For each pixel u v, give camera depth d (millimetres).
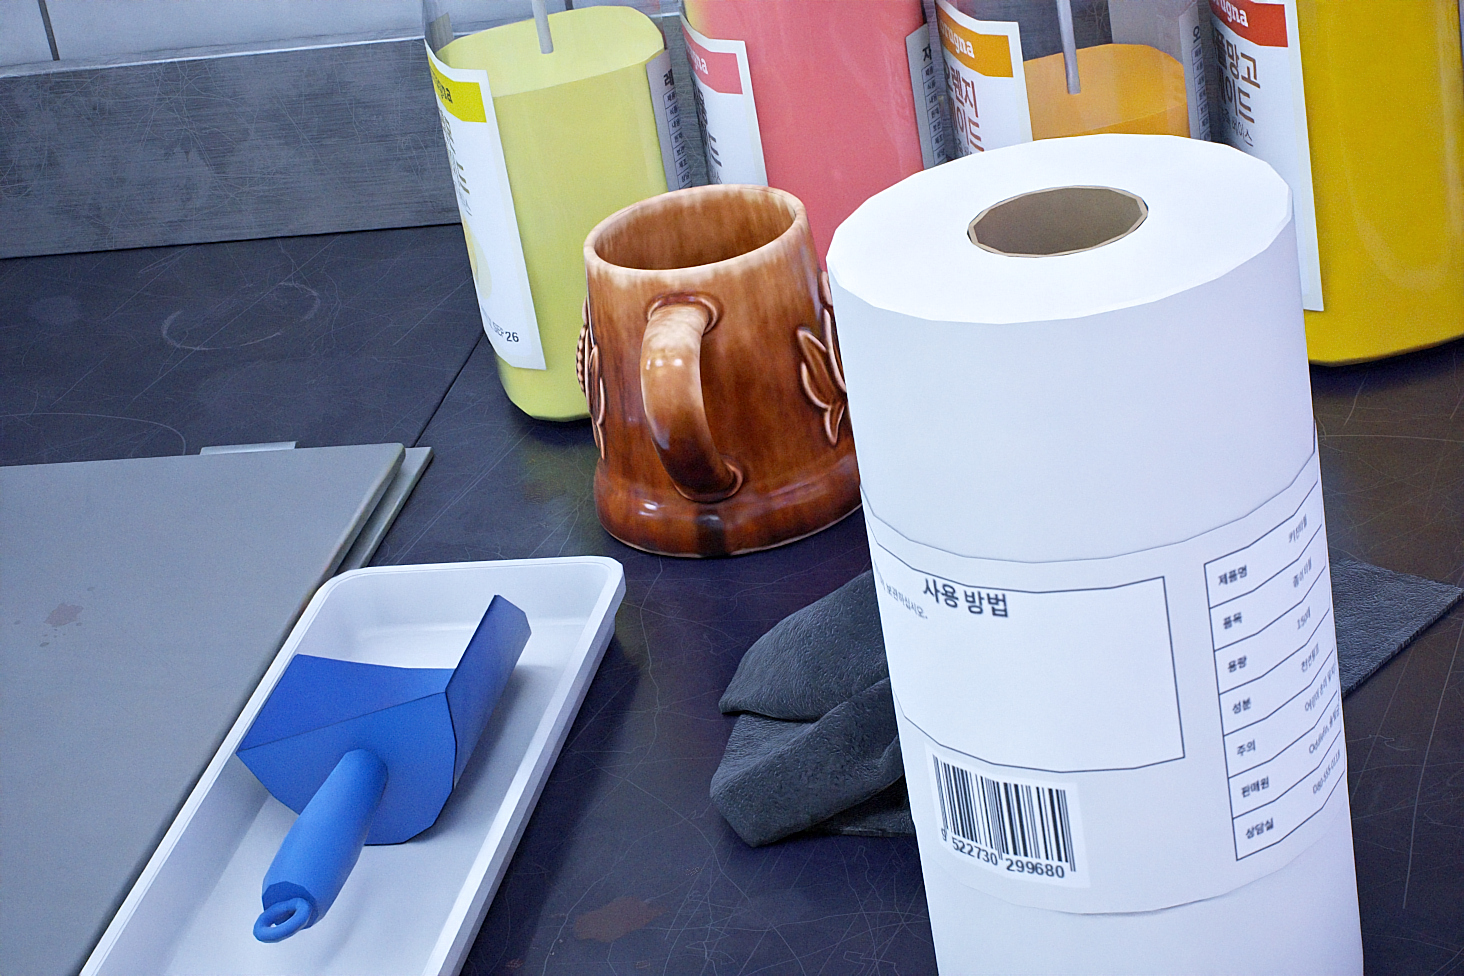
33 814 1077
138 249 1570
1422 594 1082
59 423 1398
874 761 1011
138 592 1211
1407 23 1182
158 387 1416
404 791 1036
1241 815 833
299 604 1182
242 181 1544
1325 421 1209
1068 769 823
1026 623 808
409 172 1524
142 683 1146
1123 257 793
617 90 1254
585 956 977
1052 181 843
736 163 1248
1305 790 845
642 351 1135
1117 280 782
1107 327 771
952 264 806
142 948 997
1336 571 1105
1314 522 830
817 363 1182
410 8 1507
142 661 1161
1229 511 800
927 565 819
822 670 1060
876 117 1241
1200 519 797
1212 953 846
